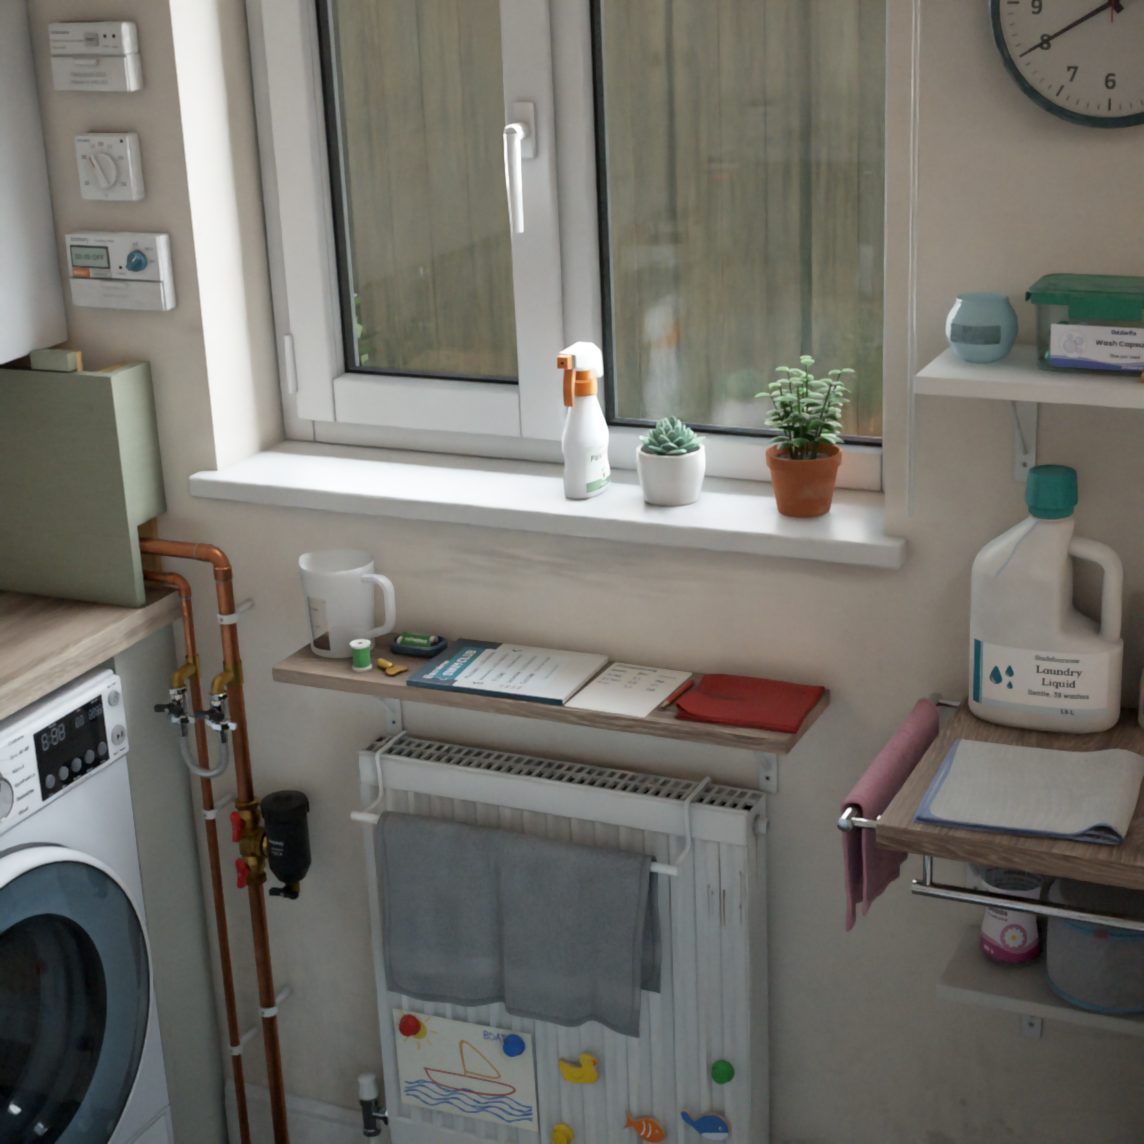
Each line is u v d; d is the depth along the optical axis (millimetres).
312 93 2667
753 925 2517
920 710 2320
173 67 2567
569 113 2536
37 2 2621
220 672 2848
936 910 2494
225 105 2668
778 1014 2640
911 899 2504
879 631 2408
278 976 2986
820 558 2371
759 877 2519
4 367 2726
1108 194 2138
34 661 2584
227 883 2969
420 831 2572
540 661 2558
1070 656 2210
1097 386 2037
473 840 2543
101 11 2585
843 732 2470
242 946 2997
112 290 2677
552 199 2561
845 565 2399
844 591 2410
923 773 2163
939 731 2416
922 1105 2592
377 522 2657
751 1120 2596
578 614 2574
